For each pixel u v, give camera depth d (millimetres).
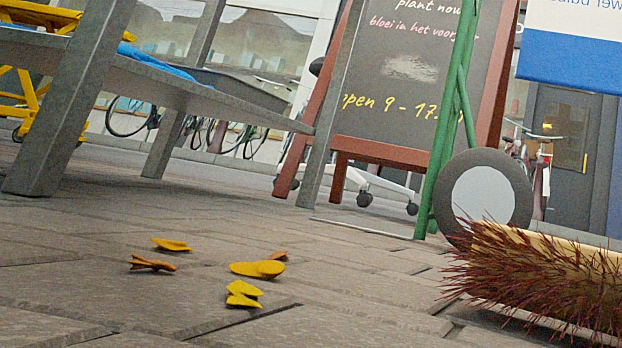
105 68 896
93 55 873
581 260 564
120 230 654
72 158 2278
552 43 2428
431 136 1938
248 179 3508
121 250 534
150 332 325
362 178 2598
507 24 2118
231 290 406
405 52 2109
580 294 555
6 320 304
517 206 1206
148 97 1471
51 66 1145
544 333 535
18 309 325
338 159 2360
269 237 813
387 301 518
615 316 537
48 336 289
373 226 1356
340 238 977
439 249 1192
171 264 505
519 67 2415
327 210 1789
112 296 375
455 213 1204
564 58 2401
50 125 844
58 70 870
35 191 824
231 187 2080
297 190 3161
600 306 532
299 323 388
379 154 1917
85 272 426
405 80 2052
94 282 400
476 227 542
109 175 1557
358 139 1950
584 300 553
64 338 293
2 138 3427
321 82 2072
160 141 1778
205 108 1488
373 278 625
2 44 944
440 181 1230
